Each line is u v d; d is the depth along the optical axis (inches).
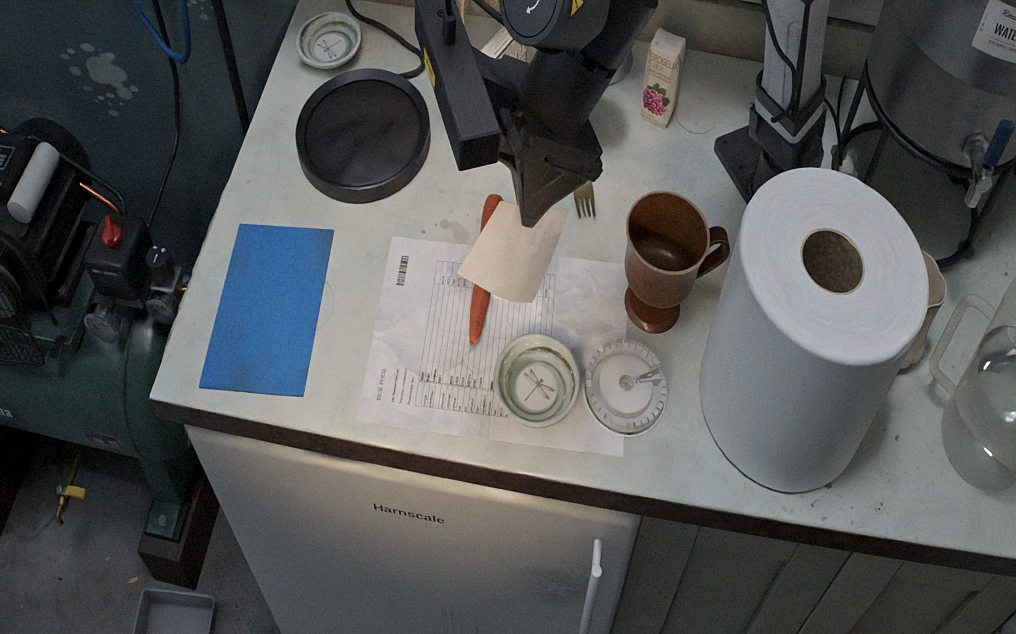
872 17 44.97
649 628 47.17
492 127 22.26
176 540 65.32
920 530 34.15
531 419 35.78
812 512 34.51
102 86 58.63
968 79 32.95
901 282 30.26
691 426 36.36
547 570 41.17
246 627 67.50
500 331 38.46
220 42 54.33
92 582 68.74
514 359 37.17
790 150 36.93
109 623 67.13
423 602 46.73
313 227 41.17
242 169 42.93
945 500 34.81
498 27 48.57
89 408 55.86
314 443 36.34
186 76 56.80
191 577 67.64
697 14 46.40
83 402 55.73
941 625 42.29
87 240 56.72
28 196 49.62
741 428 33.72
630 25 23.23
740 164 43.26
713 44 47.52
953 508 34.63
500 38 43.75
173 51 51.18
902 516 34.45
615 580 40.70
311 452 37.82
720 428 35.10
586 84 24.21
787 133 36.57
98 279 51.95
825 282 33.07
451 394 36.83
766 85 35.95
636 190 42.77
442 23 24.07
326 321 38.55
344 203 41.94
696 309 39.32
